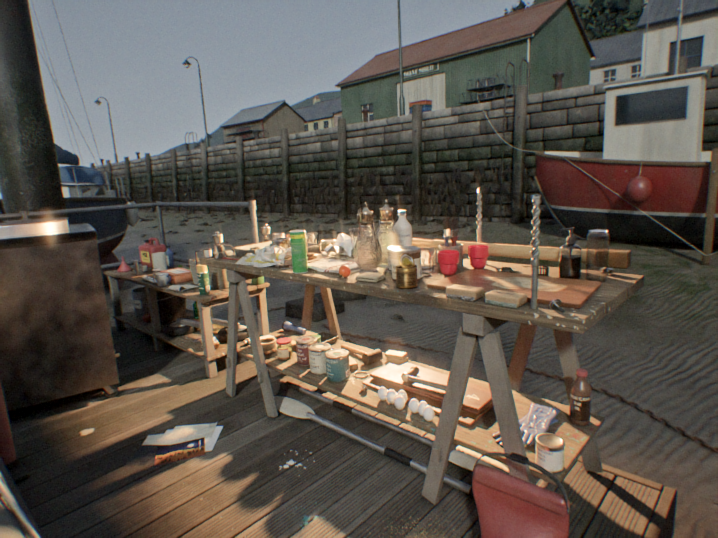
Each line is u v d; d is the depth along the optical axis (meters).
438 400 1.837
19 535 0.867
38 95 3.642
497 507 1.231
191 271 3.175
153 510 1.730
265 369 2.329
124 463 2.036
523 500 1.184
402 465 1.915
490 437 1.609
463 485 1.729
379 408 1.852
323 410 2.404
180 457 2.056
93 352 2.550
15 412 2.573
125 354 3.382
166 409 2.511
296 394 2.600
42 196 3.683
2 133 3.522
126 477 1.937
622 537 1.490
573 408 1.653
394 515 1.638
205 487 1.844
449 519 1.604
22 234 2.399
